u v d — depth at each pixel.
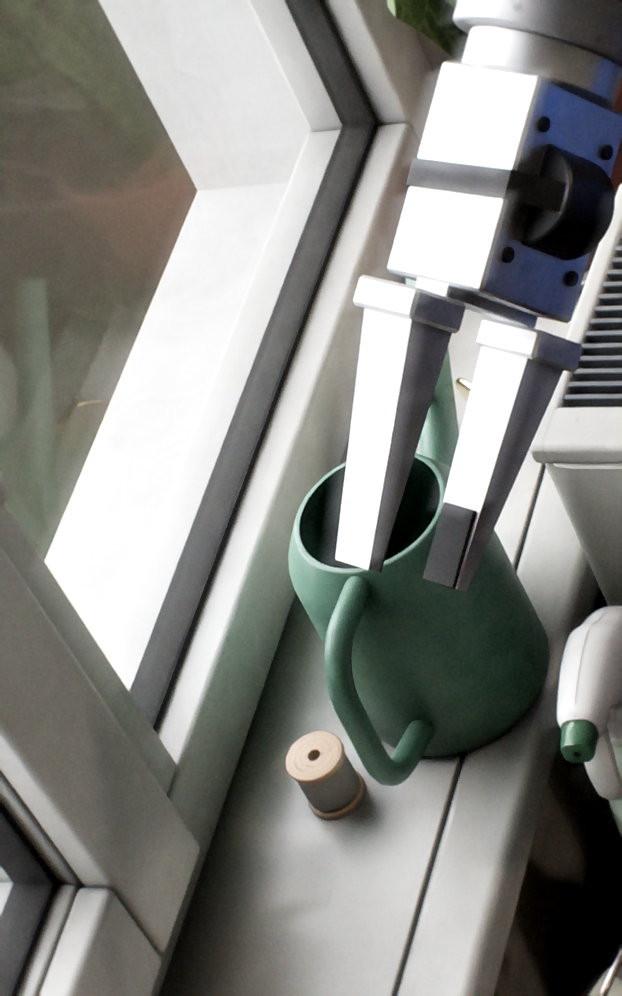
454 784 1.400
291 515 1.514
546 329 1.594
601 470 1.338
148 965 1.312
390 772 1.331
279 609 1.497
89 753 1.270
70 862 1.281
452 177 1.073
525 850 1.376
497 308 1.092
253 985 1.356
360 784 1.411
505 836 1.362
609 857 1.532
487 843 1.363
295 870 1.395
